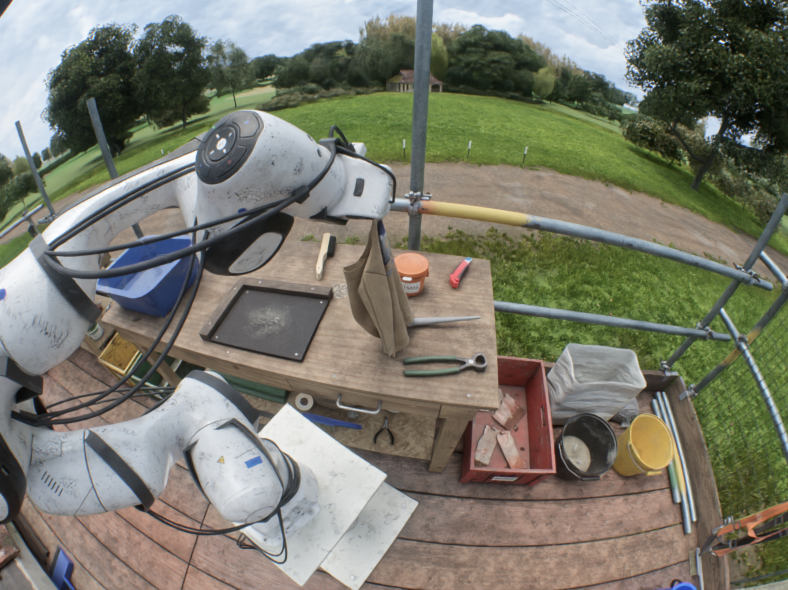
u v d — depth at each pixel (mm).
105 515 829
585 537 1007
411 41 48007
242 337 770
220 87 41226
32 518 550
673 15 8855
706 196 16623
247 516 271
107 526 790
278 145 202
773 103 6295
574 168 13155
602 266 6863
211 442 302
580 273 6588
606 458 1125
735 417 3545
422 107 791
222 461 288
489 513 1146
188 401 327
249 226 177
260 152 191
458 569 961
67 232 137
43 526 567
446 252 6829
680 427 1318
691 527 866
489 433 1416
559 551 978
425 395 689
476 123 20329
